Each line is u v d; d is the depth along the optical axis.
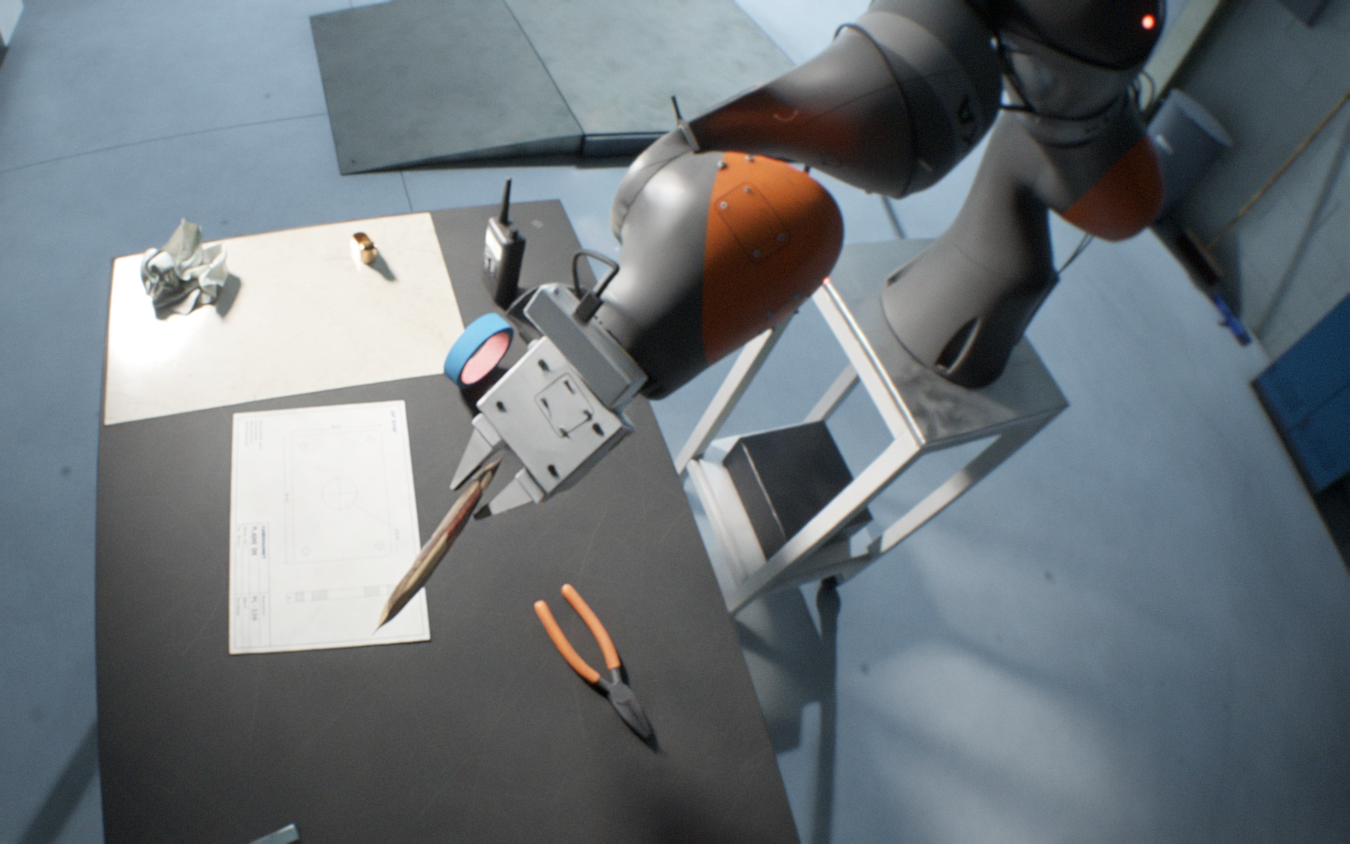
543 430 0.554
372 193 2.289
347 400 0.896
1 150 2.475
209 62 2.728
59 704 1.486
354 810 0.663
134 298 0.981
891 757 1.415
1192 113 2.044
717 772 0.675
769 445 1.452
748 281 0.448
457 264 1.011
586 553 0.797
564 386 0.545
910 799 1.363
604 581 0.781
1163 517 1.705
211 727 0.701
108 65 2.753
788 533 1.351
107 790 0.665
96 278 2.112
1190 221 2.451
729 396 1.356
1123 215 0.588
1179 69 2.222
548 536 0.807
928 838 1.315
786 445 1.453
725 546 1.470
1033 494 1.751
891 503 1.740
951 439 0.876
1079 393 1.946
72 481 1.764
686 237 0.458
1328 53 1.399
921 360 0.927
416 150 2.358
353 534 0.807
